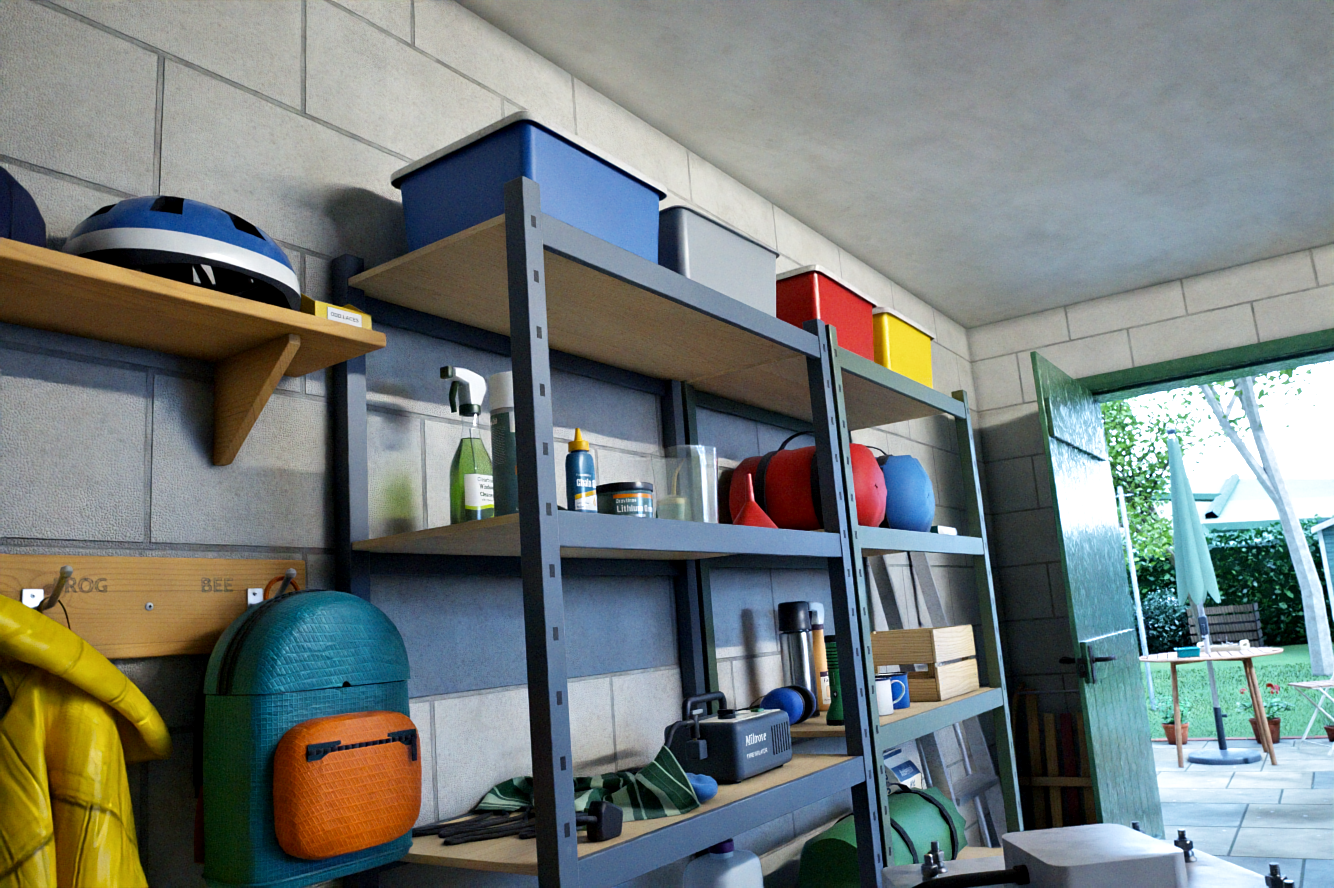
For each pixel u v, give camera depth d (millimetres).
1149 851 1101
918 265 3448
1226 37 2137
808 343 1926
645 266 1484
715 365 2082
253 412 1245
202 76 1356
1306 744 6914
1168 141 2626
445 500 1605
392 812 1132
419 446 1578
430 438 1600
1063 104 2390
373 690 1181
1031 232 3216
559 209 1435
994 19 2018
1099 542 3580
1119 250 3444
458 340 1667
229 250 1103
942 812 2333
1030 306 4027
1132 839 1163
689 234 1740
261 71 1441
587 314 1687
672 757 1520
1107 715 3230
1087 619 3210
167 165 1290
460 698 1558
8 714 950
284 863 1052
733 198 2647
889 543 2099
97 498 1145
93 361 1168
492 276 1477
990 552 4043
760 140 2464
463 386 1508
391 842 1167
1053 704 3918
